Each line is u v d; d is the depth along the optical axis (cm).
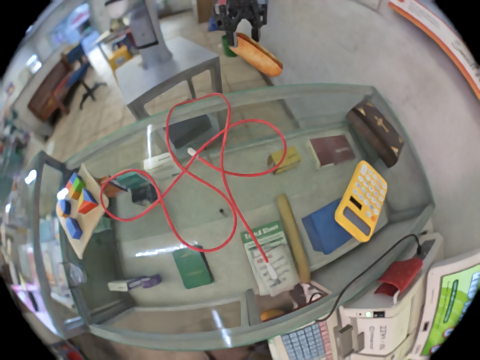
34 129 91.2
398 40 21.6
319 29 55.4
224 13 18.6
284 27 80.5
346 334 17.1
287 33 81.8
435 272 9.4
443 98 15.9
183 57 55.3
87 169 27.2
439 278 7.8
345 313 19.9
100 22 179.0
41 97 90.5
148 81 49.8
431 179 29.8
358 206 26.2
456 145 15.8
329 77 69.3
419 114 29.1
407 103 32.8
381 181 27.6
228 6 18.2
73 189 23.4
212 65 57.8
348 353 14.3
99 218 24.4
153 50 46.4
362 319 16.3
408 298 11.3
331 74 66.7
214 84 68.9
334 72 64.0
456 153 16.4
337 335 22.0
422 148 32.0
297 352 21.6
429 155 29.3
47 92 103.9
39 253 12.1
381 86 41.6
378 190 27.1
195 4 180.7
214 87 71.1
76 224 21.8
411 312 10.2
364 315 16.2
